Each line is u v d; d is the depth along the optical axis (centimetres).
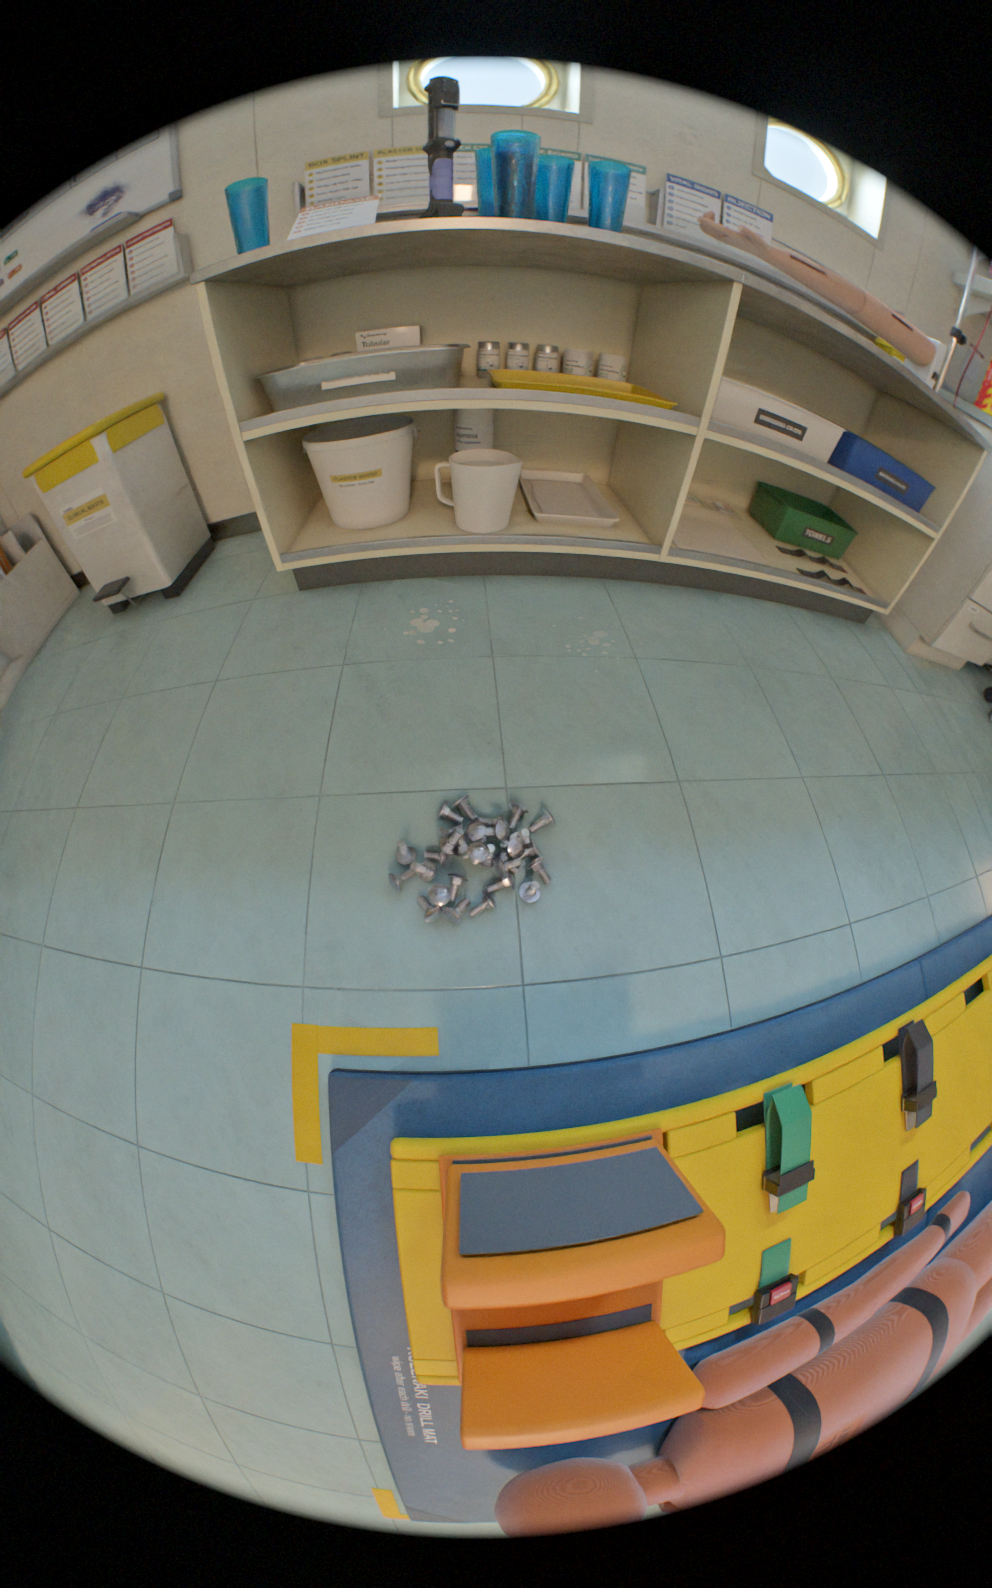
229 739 69.2
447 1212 25.4
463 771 65.9
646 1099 40.6
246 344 41.3
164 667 79.8
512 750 67.9
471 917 55.1
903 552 71.1
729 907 55.2
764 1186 29.1
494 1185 28.2
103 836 59.2
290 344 56.6
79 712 74.5
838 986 47.8
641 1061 43.1
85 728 71.9
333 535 84.9
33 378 32.9
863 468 54.4
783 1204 25.9
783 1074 37.3
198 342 50.8
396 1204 31.4
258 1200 34.5
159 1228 28.6
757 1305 18.7
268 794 63.7
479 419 77.7
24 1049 38.1
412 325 60.0
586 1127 36.7
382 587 90.1
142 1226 27.9
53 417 48.6
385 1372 18.9
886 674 84.5
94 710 74.5
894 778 66.9
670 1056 43.1
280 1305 25.3
